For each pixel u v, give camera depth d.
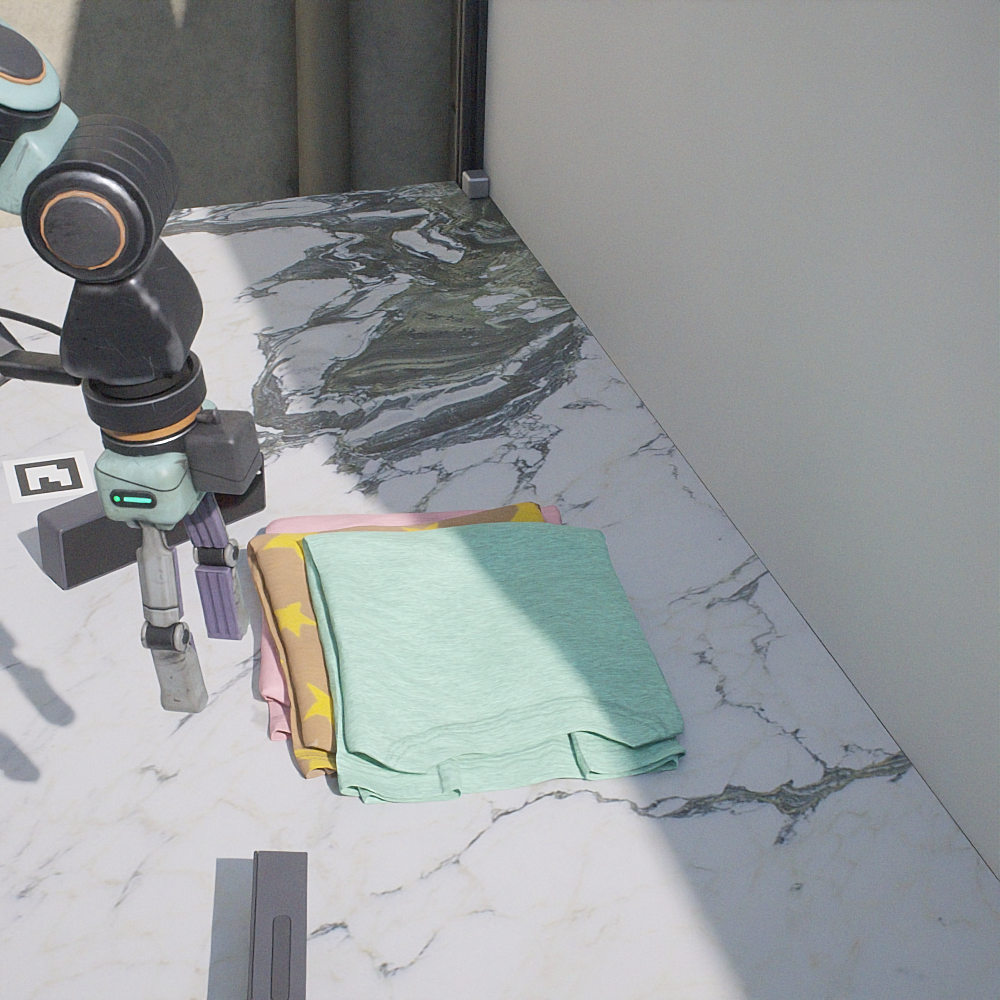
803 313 1.241
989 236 1.029
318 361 1.553
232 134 2.447
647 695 1.207
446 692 1.207
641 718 1.195
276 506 1.390
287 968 0.984
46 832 1.121
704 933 1.074
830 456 1.234
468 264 1.693
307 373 1.538
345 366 1.548
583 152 1.562
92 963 1.043
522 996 1.033
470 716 1.195
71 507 1.302
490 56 1.743
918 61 1.070
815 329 1.229
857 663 1.239
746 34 1.262
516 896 1.092
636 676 1.217
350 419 1.486
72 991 1.027
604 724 1.188
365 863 1.109
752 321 1.313
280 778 1.163
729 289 1.340
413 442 1.463
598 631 1.241
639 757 1.180
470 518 1.333
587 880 1.103
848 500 1.220
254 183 2.487
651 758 1.177
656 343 1.476
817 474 1.255
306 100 2.377
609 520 1.389
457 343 1.583
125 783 1.155
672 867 1.114
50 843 1.114
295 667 1.205
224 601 0.890
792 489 1.292
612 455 1.457
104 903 1.078
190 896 1.084
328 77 2.358
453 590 1.270
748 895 1.098
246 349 1.565
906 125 1.091
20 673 1.233
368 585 1.258
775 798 1.162
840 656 1.260
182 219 1.745
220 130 2.440
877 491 1.183
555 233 1.649
